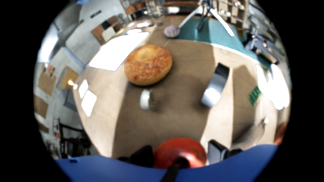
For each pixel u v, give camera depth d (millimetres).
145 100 116
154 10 2979
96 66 312
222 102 125
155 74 147
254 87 110
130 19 2410
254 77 119
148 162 65
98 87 230
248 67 136
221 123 110
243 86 123
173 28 219
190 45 214
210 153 60
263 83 100
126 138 135
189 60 187
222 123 109
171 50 218
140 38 294
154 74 146
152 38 283
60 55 750
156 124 138
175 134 123
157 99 148
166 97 157
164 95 160
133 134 137
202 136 110
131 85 192
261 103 88
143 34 311
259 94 96
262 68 115
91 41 1575
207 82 151
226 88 134
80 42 1236
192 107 137
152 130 134
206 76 157
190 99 144
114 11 1612
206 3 157
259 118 78
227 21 990
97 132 153
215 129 109
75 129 902
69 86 1303
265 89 91
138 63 144
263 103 84
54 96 792
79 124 1268
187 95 149
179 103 146
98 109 186
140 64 141
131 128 143
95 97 210
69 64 1164
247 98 109
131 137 135
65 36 80
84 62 1653
